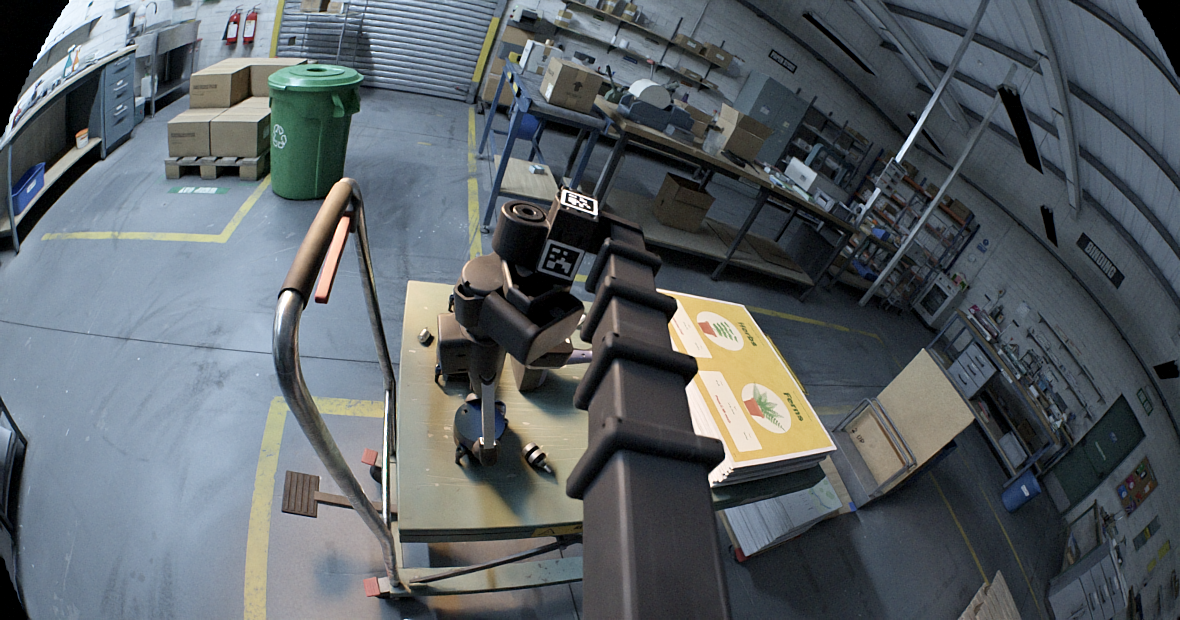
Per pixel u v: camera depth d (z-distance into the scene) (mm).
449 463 540
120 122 1364
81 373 695
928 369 1758
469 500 514
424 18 3488
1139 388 2302
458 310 335
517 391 682
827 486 1357
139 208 1307
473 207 2564
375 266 1825
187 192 1574
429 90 4165
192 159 1584
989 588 1514
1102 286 3013
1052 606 1734
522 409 659
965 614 1369
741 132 2679
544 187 2469
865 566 1612
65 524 385
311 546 908
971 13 2130
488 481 546
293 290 321
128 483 657
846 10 4313
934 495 2298
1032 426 4149
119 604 412
